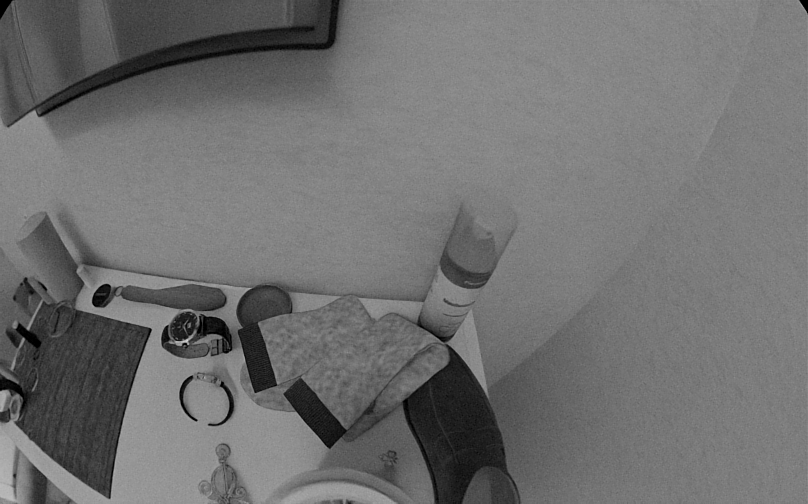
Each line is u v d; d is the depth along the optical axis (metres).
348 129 0.208
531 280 0.372
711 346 0.181
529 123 0.205
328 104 0.190
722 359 0.161
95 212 0.222
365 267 0.335
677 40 0.113
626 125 0.194
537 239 0.311
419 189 0.256
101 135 0.154
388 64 0.169
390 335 0.298
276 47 0.142
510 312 0.434
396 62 0.168
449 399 0.238
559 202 0.269
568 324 0.478
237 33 0.096
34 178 0.141
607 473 0.283
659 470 0.195
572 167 0.236
